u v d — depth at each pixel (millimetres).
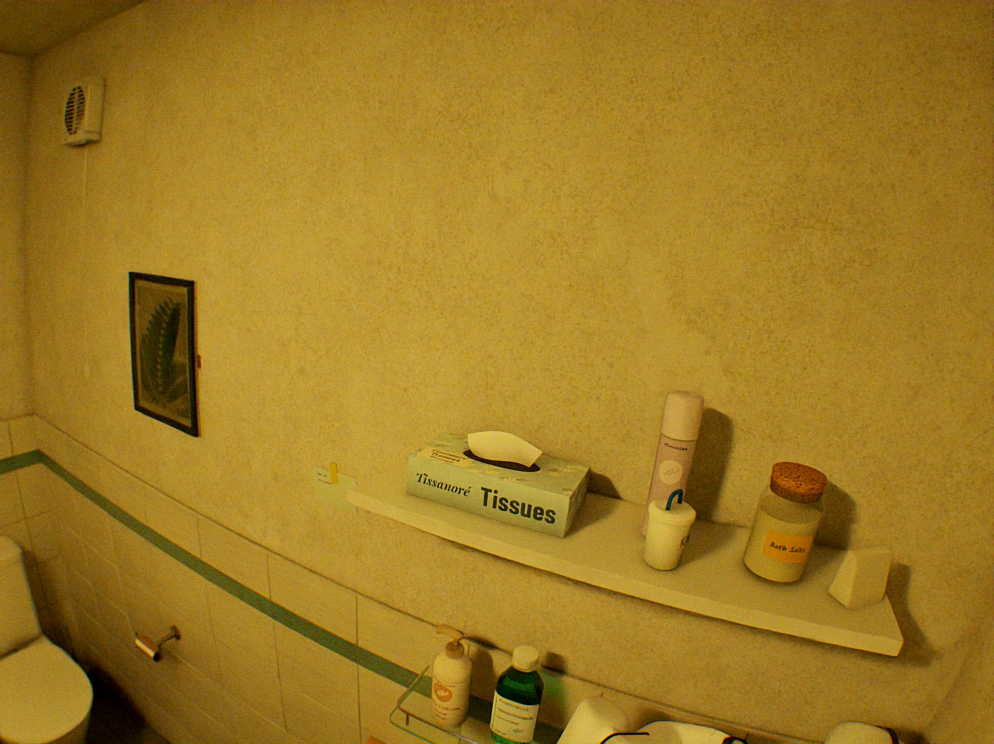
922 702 613
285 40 902
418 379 888
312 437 1011
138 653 1575
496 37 740
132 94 1126
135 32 1099
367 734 1104
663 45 648
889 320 588
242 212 1004
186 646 1391
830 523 652
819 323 627
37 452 1652
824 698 680
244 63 952
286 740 1261
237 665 1281
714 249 669
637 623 793
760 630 707
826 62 566
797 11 568
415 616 977
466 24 755
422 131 815
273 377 1032
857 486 631
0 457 1517
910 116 535
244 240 1012
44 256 1436
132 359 1229
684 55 639
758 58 601
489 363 830
